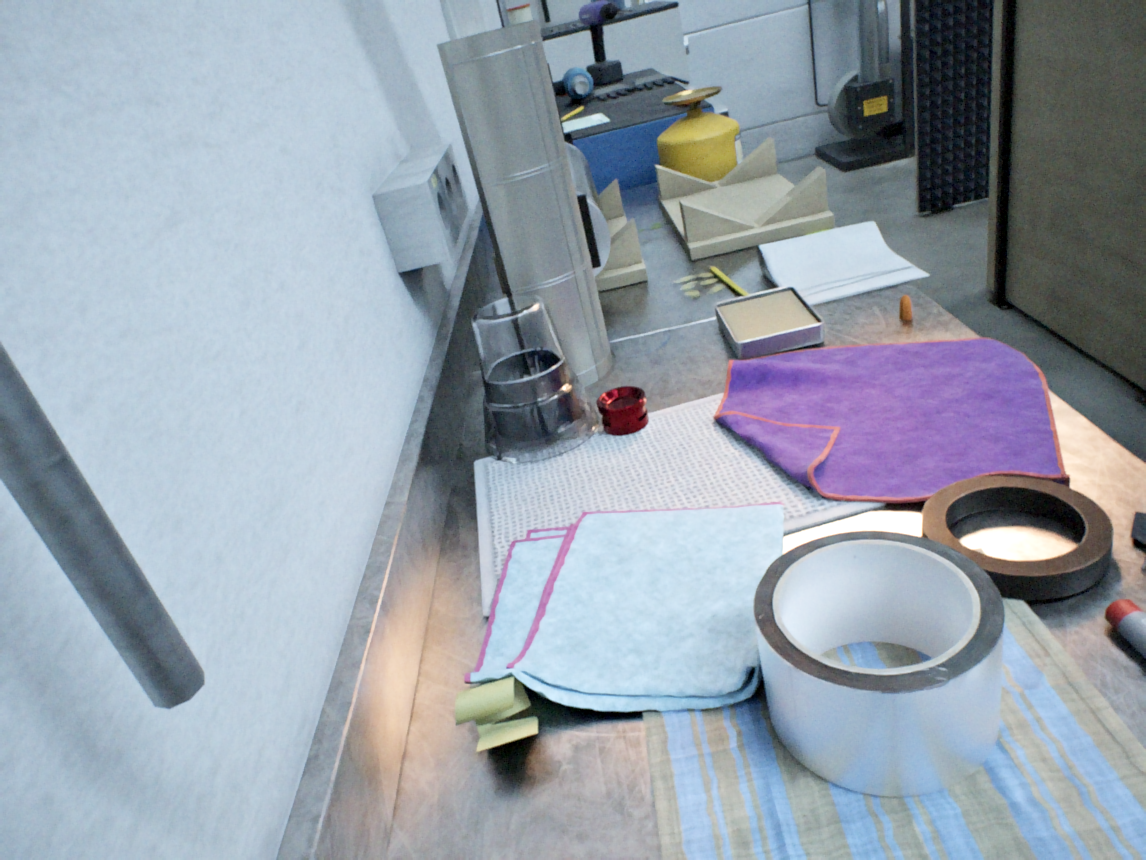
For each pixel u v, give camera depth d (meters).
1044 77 2.281
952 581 0.399
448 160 0.880
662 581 0.536
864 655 0.452
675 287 1.040
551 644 0.508
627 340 0.924
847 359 0.759
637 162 1.655
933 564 0.408
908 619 0.440
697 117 1.426
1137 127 1.952
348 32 0.779
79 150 0.313
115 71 0.351
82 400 0.283
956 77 3.461
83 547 0.184
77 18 0.331
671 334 0.911
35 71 0.297
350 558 0.497
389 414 0.643
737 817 0.386
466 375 0.902
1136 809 0.348
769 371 0.740
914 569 0.420
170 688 0.206
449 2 1.559
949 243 3.395
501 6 3.925
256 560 0.381
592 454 0.712
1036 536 0.506
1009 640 0.439
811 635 0.450
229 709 0.332
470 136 0.716
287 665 0.389
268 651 0.374
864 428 0.651
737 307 0.888
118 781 0.261
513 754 0.449
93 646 0.263
